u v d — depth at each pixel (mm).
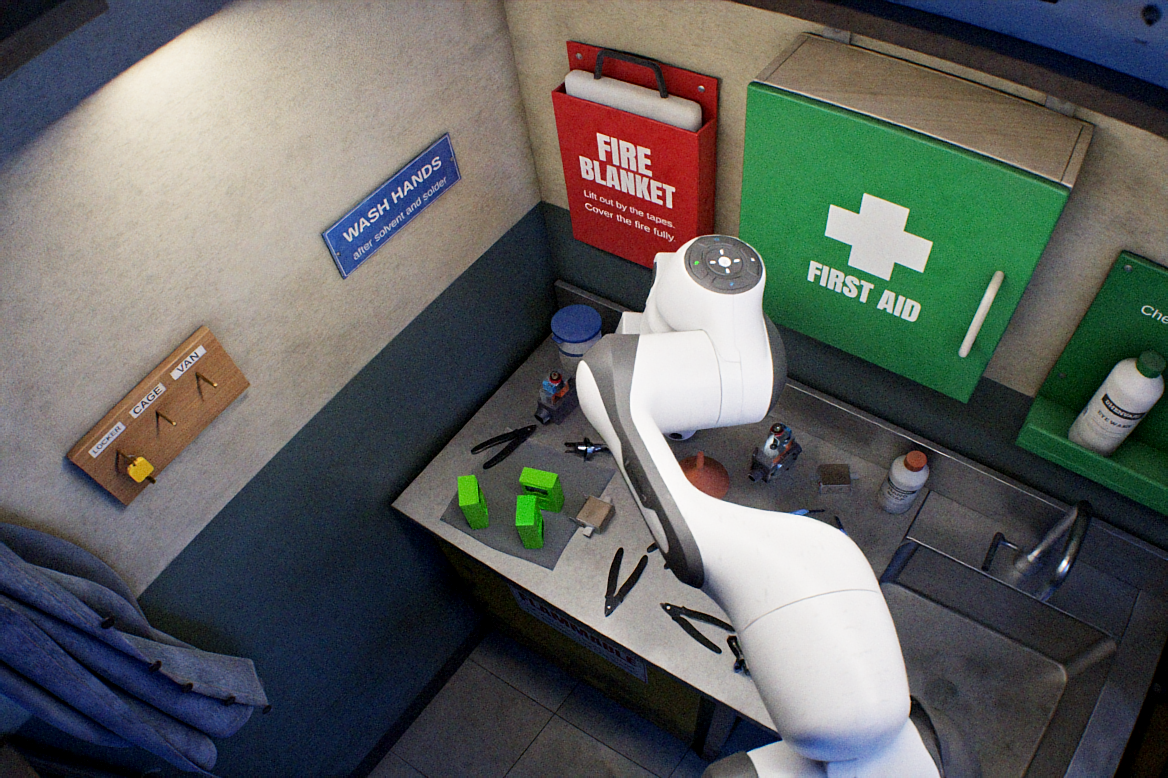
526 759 1927
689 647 1208
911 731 534
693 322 736
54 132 637
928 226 767
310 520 1252
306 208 949
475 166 1178
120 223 745
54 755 964
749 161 844
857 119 720
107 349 800
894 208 776
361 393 1214
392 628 1662
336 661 1528
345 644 1527
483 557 1333
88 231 717
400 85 973
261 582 1215
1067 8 414
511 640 2122
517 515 1262
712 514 604
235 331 947
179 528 1012
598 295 1502
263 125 834
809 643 522
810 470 1366
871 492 1329
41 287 700
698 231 1121
